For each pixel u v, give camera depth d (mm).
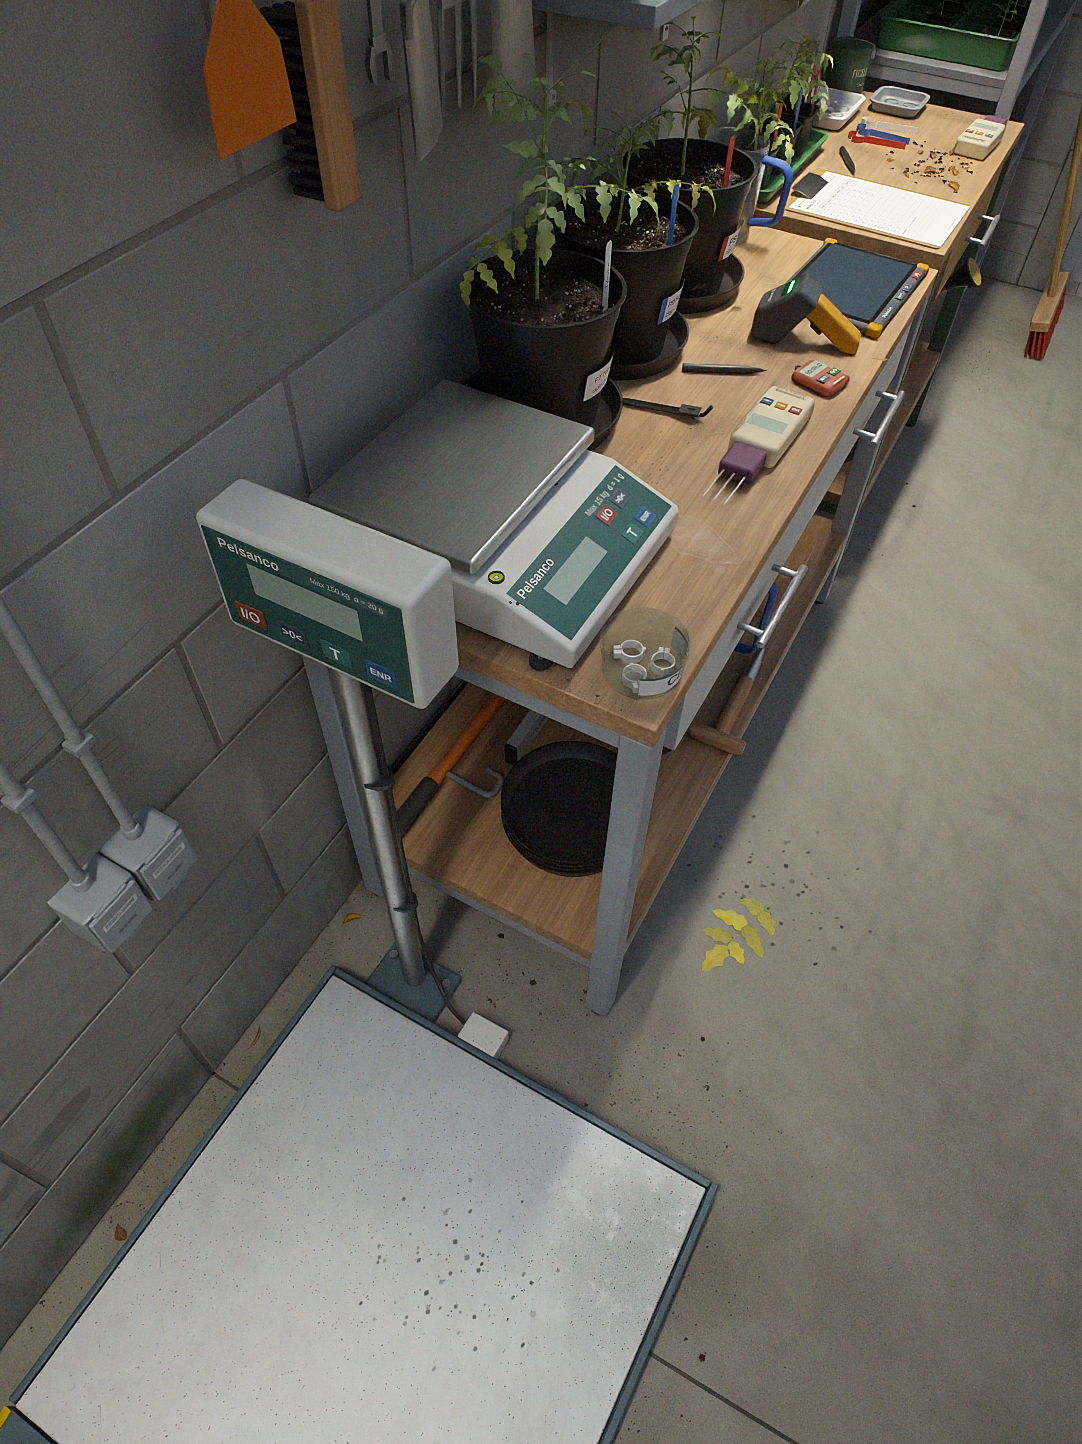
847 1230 1397
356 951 1672
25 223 703
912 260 1709
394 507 1021
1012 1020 1605
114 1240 1374
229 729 1199
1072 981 1650
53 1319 1308
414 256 1151
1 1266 1206
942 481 2558
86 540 877
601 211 1095
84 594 901
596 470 1121
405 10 907
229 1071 1535
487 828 1580
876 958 1675
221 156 766
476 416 1131
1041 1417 1249
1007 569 2335
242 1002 1524
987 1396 1265
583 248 1260
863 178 1888
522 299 1199
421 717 1710
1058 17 2473
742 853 1809
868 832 1843
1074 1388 1270
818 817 1863
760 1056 1562
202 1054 1476
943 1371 1283
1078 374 2921
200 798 1202
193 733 1137
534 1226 1352
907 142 2008
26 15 642
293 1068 1491
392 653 869
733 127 1926
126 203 773
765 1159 1460
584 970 1655
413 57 945
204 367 922
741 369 1402
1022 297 3233
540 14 1178
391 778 1144
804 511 1345
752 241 1695
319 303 1033
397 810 1600
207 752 1177
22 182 688
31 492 803
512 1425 1202
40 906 1015
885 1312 1329
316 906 1630
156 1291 1291
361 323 1113
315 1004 1558
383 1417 1205
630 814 1109
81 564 883
